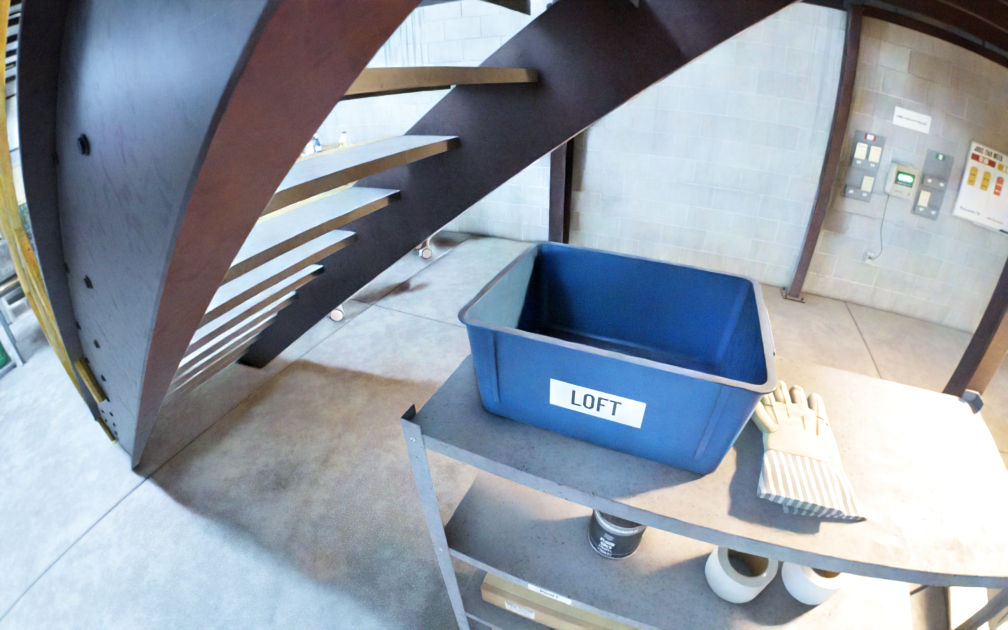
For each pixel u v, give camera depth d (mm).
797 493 429
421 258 4073
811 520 418
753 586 583
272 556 1487
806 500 419
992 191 2098
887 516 398
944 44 1839
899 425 525
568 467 521
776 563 611
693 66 2895
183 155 194
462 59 3652
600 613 651
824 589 553
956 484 407
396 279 3681
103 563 1295
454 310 3189
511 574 708
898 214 2658
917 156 2375
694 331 679
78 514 1476
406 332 2938
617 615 631
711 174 3263
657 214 3645
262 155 140
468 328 527
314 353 2731
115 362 606
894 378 2285
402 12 111
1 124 419
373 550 1548
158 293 185
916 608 1050
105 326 513
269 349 2376
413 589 1412
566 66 953
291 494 1765
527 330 745
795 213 3089
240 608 1274
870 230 2837
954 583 304
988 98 1808
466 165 1214
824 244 3086
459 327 2981
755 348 481
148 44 164
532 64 984
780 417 540
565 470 517
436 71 624
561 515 815
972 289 2528
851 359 2499
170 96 176
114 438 1873
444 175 1263
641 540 754
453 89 1106
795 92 2643
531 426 585
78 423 2028
